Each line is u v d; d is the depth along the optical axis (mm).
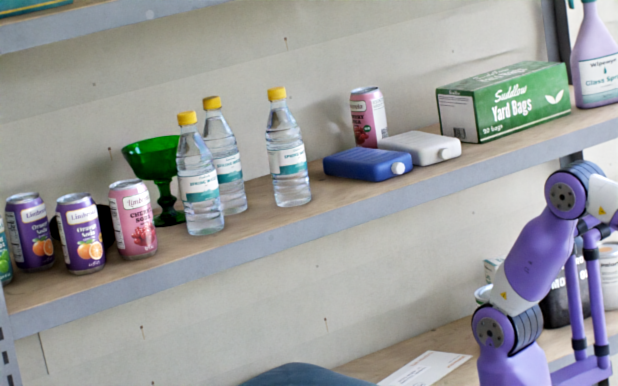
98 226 2430
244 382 2920
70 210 2400
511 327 1967
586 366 2140
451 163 2770
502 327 1971
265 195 2754
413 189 2678
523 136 2889
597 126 2904
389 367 3010
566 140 2865
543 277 1925
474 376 2896
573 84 3039
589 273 2100
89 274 2428
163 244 2535
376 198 2636
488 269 3183
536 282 1930
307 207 2624
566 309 3070
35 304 2313
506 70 3000
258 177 2901
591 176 1851
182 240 2541
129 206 2440
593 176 1851
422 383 2893
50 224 2645
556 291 3053
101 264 2435
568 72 3288
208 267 2466
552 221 1886
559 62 2994
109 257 2508
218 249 2472
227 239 2503
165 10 2368
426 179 2693
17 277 2477
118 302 2383
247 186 2843
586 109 3031
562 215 1866
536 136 2872
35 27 2253
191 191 2533
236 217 2633
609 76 3026
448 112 2925
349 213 2608
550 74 2964
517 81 2914
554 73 2970
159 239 2570
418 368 2972
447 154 2776
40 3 2332
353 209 2612
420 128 3100
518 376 1983
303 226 2559
